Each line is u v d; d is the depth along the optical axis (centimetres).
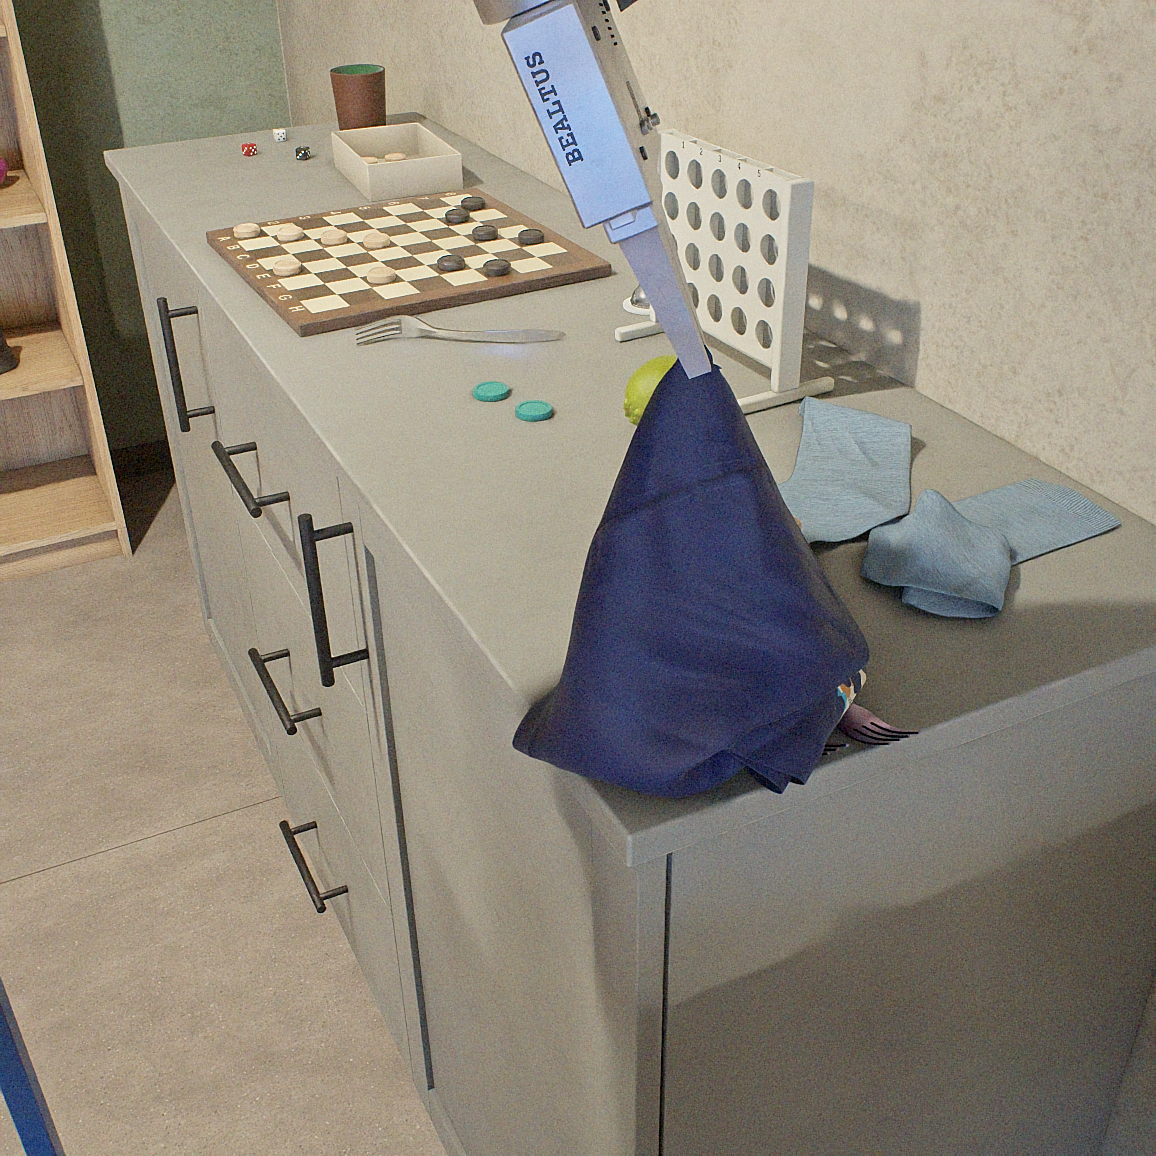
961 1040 94.4
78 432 285.9
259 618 170.1
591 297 133.4
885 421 103.4
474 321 128.2
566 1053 93.7
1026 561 88.6
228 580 194.3
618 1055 80.5
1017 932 90.7
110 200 268.7
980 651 79.8
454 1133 139.6
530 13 54.2
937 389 111.1
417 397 113.1
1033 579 86.6
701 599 68.1
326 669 114.8
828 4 111.3
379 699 116.8
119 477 296.7
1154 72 83.9
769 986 80.1
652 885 70.8
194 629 245.2
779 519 67.8
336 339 124.9
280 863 192.5
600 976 79.8
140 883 189.4
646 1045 77.5
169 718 222.3
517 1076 108.6
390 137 179.9
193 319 164.2
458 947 116.5
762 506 67.0
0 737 218.6
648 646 67.7
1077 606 83.8
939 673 78.0
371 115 190.6
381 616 111.8
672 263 61.9
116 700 226.9
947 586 83.5
